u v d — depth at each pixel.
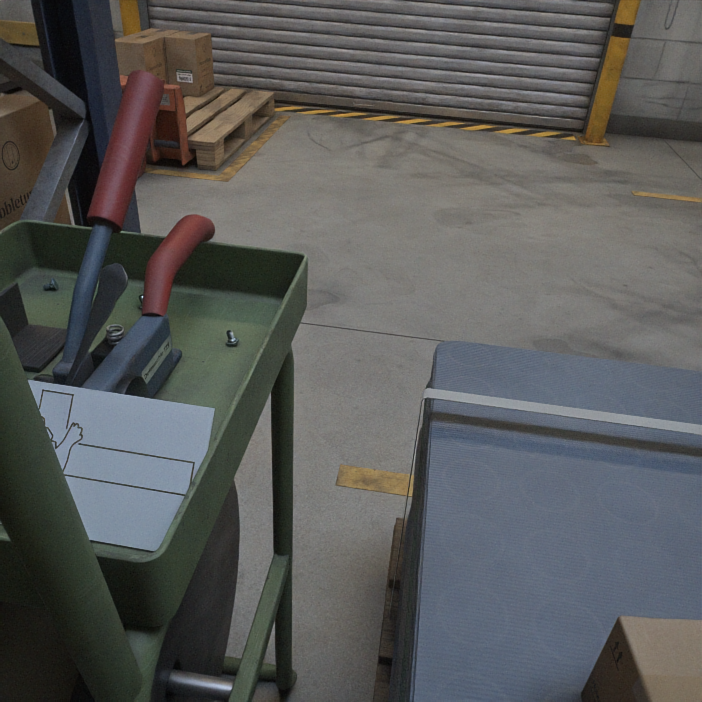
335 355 1.923
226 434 0.405
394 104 4.395
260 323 0.611
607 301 2.317
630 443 0.794
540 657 0.551
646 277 2.504
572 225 2.914
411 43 4.186
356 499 1.446
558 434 0.801
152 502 0.387
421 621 0.573
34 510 0.220
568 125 4.307
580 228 2.889
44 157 1.163
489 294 2.307
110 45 1.001
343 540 1.348
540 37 4.059
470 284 2.364
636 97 4.219
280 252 0.618
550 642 0.563
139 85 0.466
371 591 1.248
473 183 3.320
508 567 0.627
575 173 3.567
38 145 1.141
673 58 4.066
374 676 1.107
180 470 0.387
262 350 0.474
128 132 0.455
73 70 1.043
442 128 4.207
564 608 0.593
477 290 2.328
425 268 2.453
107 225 0.442
